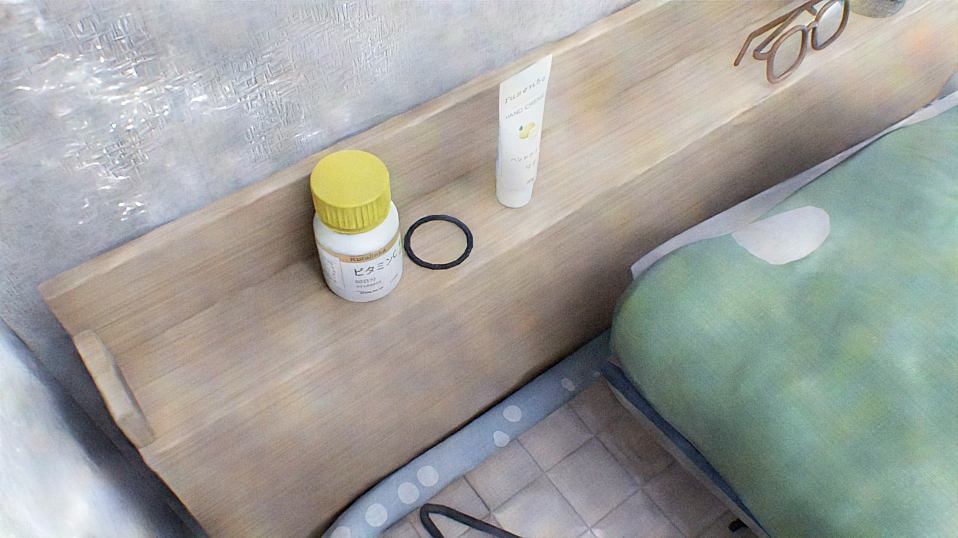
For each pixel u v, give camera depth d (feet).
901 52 2.536
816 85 2.257
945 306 1.688
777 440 1.669
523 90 1.550
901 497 1.532
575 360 2.462
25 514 0.866
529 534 2.100
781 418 1.673
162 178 1.403
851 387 1.634
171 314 1.540
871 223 1.873
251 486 1.767
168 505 2.209
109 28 1.149
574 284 2.148
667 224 2.280
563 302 2.190
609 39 1.836
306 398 1.644
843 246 1.836
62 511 1.029
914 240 1.810
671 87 2.065
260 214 1.502
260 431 1.619
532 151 1.662
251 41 1.320
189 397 1.485
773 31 2.224
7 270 1.331
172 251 1.423
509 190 1.745
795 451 1.645
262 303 1.618
